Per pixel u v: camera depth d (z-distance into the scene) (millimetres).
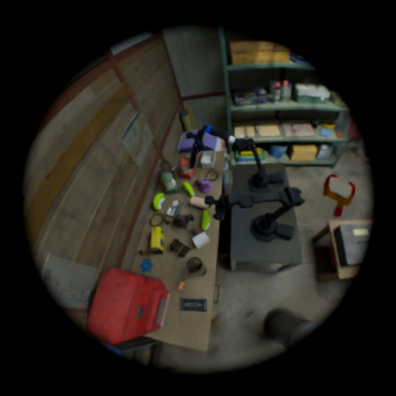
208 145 1568
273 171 1362
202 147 1070
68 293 578
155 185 1374
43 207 493
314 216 1720
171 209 1196
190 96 1929
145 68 1129
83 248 687
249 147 1004
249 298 1439
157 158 1395
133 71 990
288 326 837
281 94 1448
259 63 1170
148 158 1254
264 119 1993
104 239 819
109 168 855
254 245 1064
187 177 1336
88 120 681
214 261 950
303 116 1902
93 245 746
